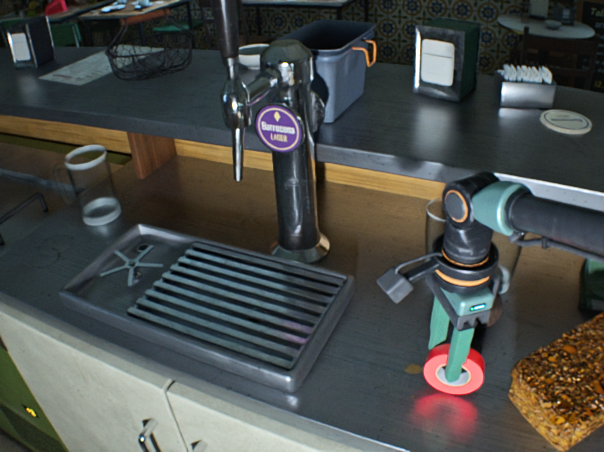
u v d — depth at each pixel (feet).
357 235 3.104
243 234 3.179
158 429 2.652
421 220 3.195
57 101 3.747
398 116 3.065
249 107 2.088
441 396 2.115
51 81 4.220
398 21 13.422
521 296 2.577
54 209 3.766
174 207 3.484
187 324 2.532
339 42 3.305
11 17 15.005
